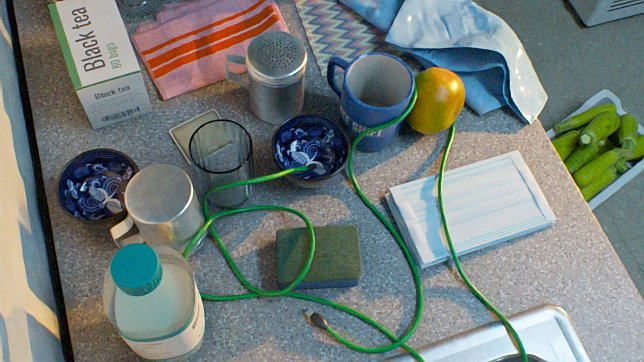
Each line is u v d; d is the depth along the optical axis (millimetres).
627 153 1696
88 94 727
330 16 888
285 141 767
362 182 772
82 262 706
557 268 735
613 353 693
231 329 681
